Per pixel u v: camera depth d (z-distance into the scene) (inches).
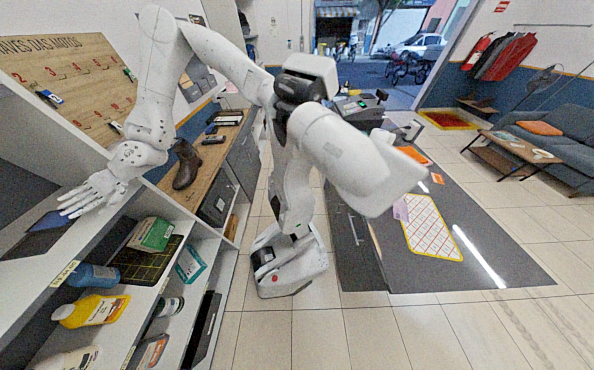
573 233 54.72
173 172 38.03
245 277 48.55
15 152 15.55
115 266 24.62
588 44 71.38
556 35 81.08
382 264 20.78
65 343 18.32
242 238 57.80
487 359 34.50
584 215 59.75
